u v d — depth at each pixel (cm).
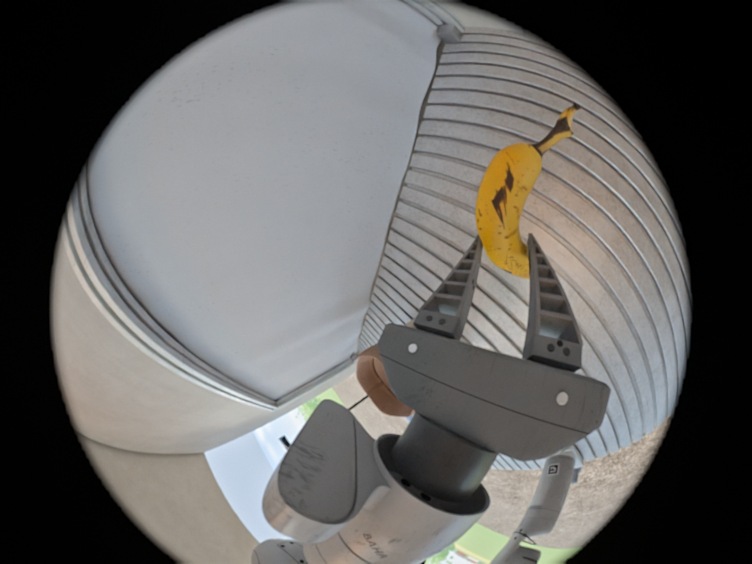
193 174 7.1
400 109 14.2
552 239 12.3
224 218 13.7
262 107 6.4
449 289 11.4
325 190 20.6
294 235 23.3
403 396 7.4
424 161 21.6
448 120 14.1
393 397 43.0
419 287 36.4
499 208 7.1
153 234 6.9
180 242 10.7
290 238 23.2
